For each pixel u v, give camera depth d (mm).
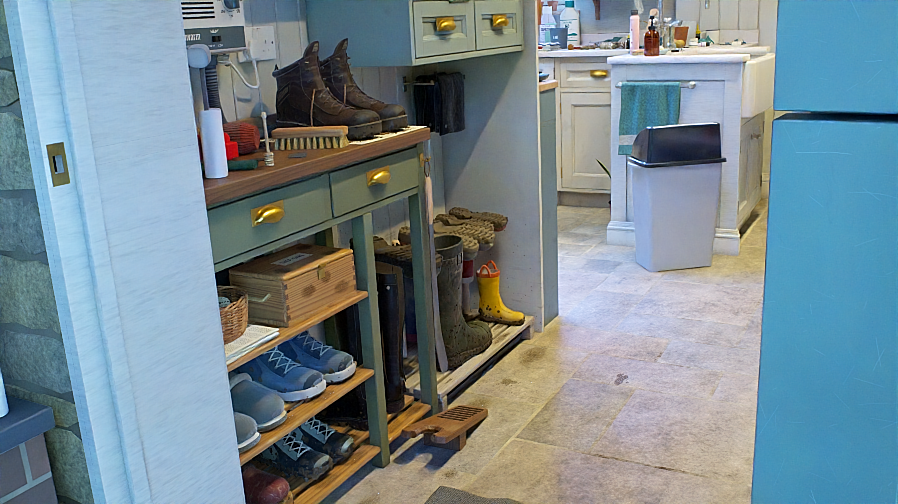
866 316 615
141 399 1408
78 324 1284
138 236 1373
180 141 1435
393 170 2158
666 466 2188
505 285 3166
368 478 2204
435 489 2137
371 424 2224
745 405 2497
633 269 3854
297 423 1905
